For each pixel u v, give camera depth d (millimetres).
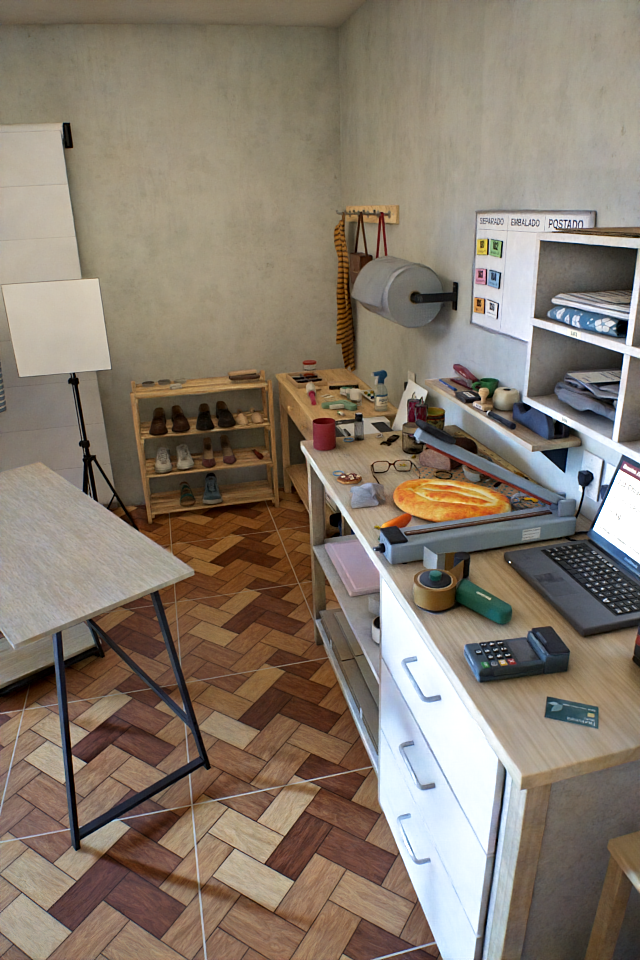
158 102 3282
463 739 1202
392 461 2198
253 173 3517
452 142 2279
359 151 3272
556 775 996
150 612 2965
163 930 1626
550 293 1343
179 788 2047
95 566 1862
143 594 1738
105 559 1898
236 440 4057
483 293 2177
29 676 2496
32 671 2504
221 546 3528
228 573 3266
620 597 1371
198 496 3985
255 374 3741
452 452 1519
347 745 2199
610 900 1068
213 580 3208
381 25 2773
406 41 2543
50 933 1618
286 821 1926
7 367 3459
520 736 1053
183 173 3435
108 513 2189
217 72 3295
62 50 3097
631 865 999
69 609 1661
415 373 2903
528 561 1526
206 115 3358
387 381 3287
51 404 3585
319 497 2457
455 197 2312
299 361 3968
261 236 3649
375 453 2273
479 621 1349
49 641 2677
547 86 1703
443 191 2400
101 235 3450
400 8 2555
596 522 1590
